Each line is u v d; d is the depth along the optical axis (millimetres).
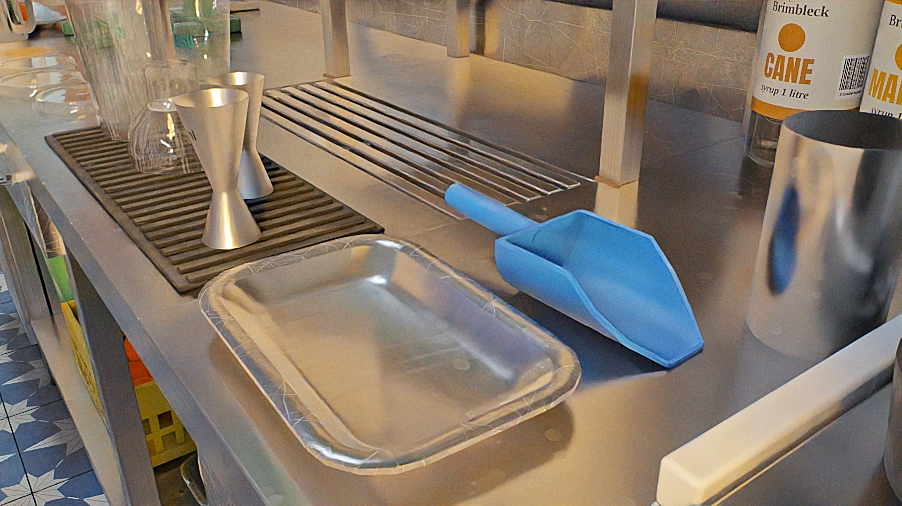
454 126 785
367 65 1052
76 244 574
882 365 324
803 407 298
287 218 555
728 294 461
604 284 460
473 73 1000
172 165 668
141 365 1457
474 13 1086
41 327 1732
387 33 1272
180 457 1333
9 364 1939
